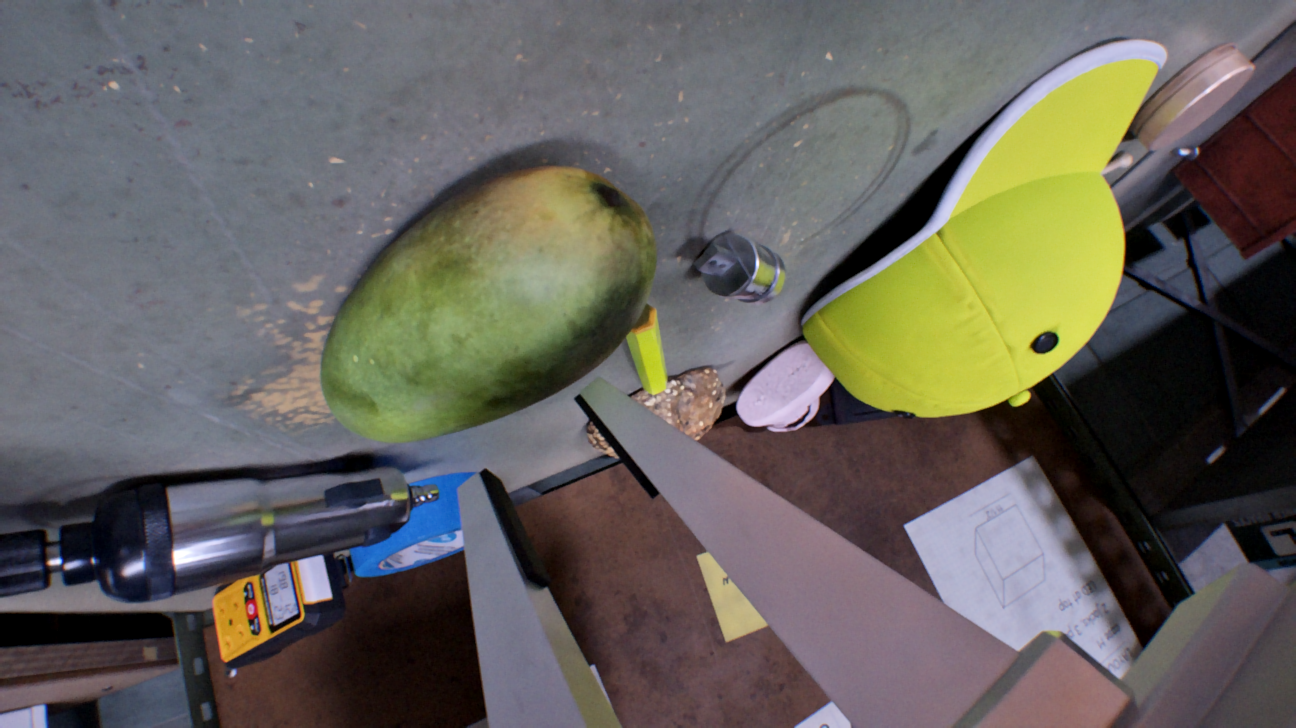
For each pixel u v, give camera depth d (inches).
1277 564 16.83
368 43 3.78
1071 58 8.14
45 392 5.12
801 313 14.49
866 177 9.09
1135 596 19.06
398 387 5.07
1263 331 27.70
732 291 8.51
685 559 18.10
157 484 7.55
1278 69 13.24
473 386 5.02
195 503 7.54
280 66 3.61
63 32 2.72
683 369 14.44
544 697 2.88
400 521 10.27
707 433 20.15
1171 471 22.59
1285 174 14.99
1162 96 10.84
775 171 7.77
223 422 7.29
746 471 19.67
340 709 14.98
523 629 3.24
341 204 5.00
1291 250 31.86
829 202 9.36
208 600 14.86
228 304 5.42
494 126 5.01
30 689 10.15
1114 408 23.73
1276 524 16.65
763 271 8.51
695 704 16.19
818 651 2.49
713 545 3.11
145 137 3.54
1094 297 9.56
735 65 5.58
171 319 5.20
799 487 19.62
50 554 6.30
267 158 4.21
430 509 13.04
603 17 4.44
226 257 4.88
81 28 2.75
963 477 20.50
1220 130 16.41
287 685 15.05
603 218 4.48
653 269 5.22
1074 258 9.24
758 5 4.97
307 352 6.80
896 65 6.63
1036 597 18.68
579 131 5.53
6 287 3.90
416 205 5.46
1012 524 19.84
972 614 18.20
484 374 4.90
